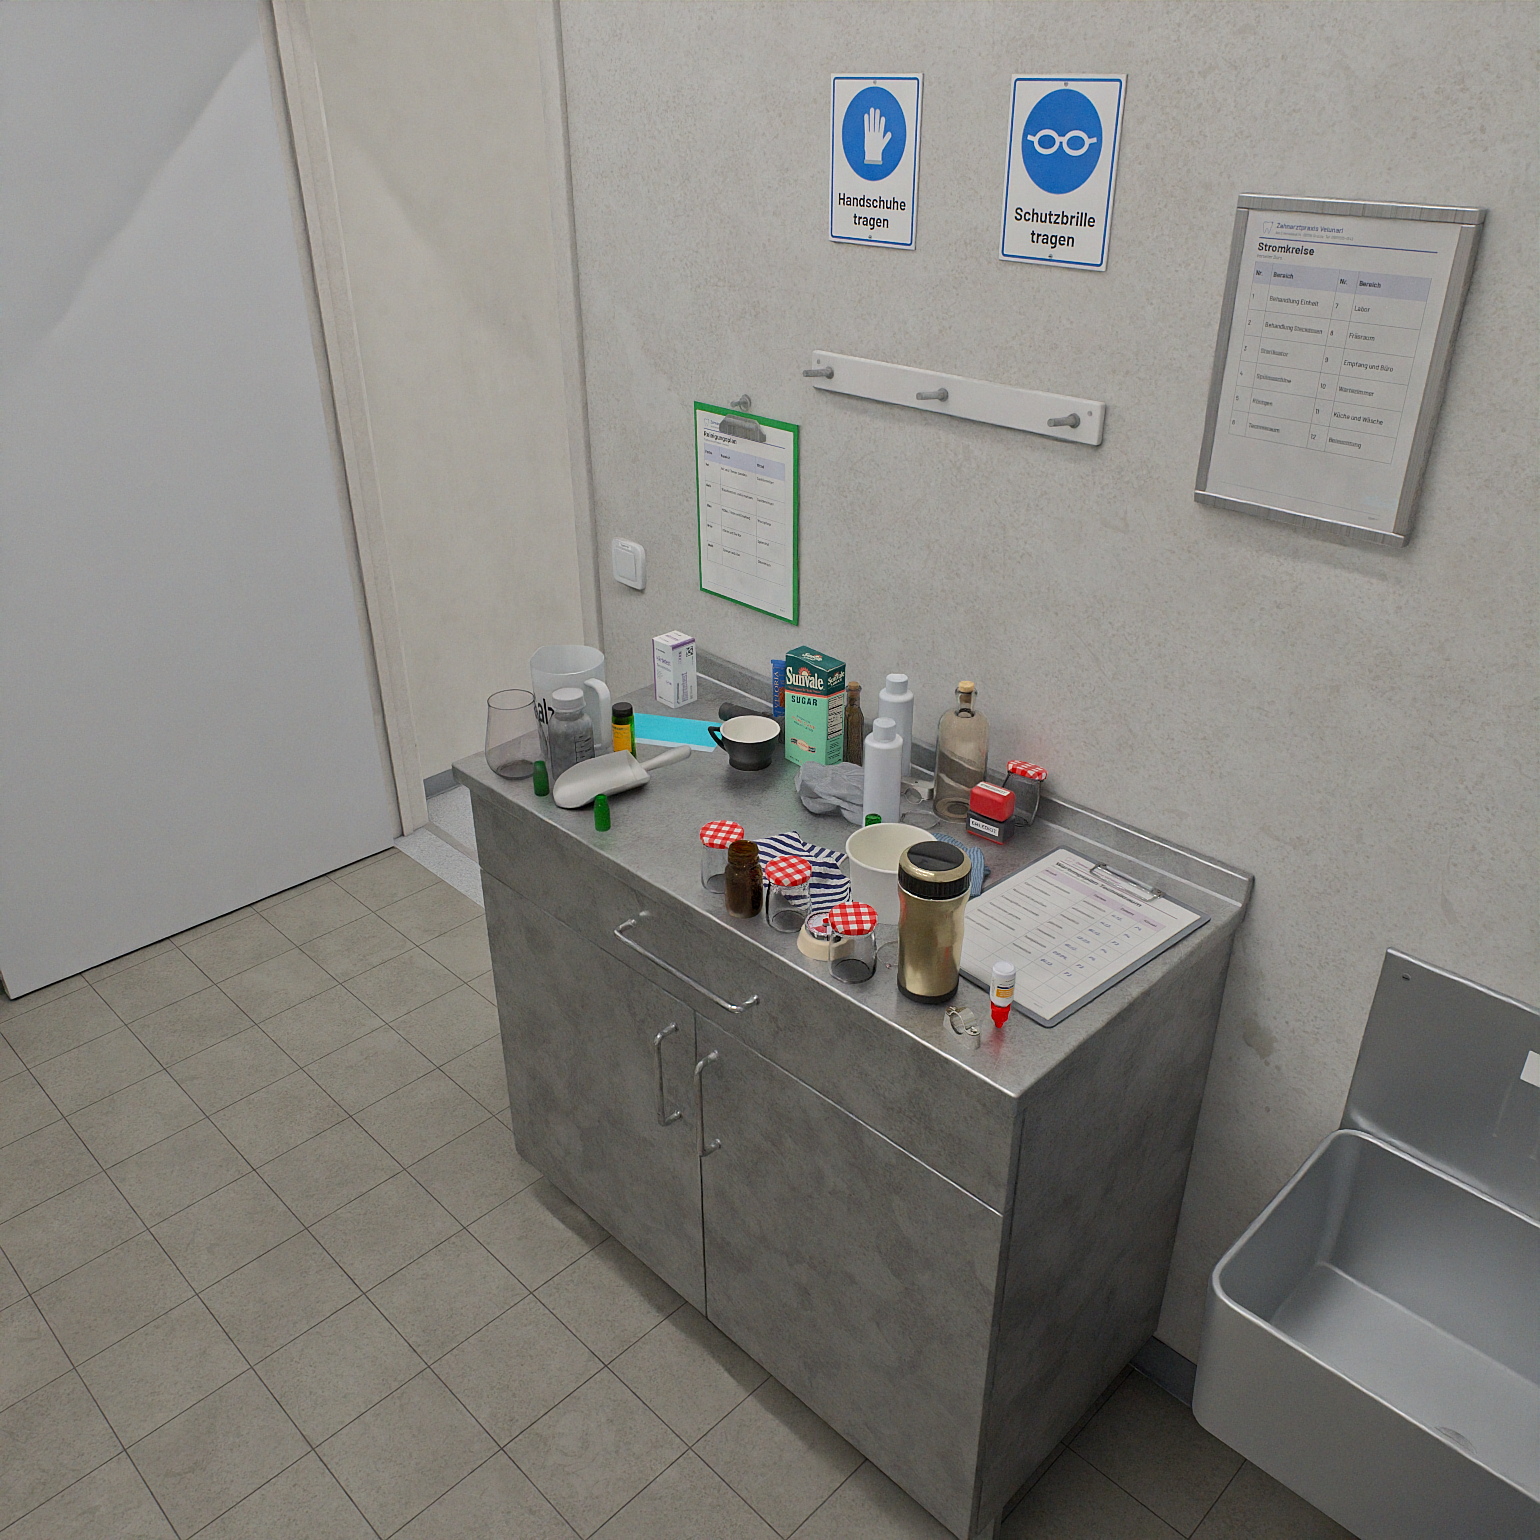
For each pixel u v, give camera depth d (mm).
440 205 3168
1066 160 1493
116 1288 2242
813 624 2055
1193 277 1438
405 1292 2231
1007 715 1838
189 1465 1959
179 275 2646
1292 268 1343
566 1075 2123
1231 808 1632
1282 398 1396
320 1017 2874
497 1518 1885
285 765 3184
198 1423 2019
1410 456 1322
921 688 1937
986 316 1642
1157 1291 1973
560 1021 2073
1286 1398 1402
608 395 2222
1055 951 1559
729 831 1657
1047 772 1794
